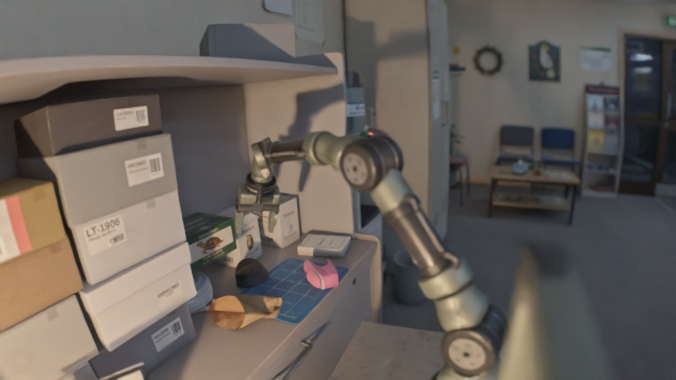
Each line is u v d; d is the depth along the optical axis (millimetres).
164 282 616
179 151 1011
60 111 414
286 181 1287
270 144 690
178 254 644
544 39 3765
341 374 700
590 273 2102
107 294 493
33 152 459
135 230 563
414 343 789
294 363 802
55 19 596
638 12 3108
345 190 1196
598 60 3542
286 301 863
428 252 474
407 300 1973
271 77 1032
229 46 795
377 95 2059
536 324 146
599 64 3552
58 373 404
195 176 1083
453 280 454
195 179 1084
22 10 510
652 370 1155
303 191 1268
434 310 1909
